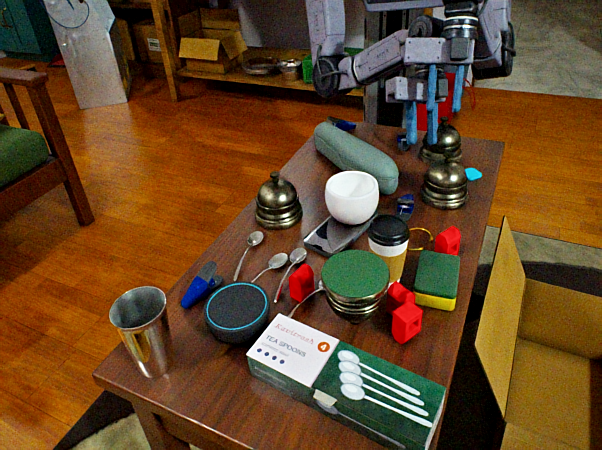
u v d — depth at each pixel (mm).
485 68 1099
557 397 1195
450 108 2482
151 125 2792
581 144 2254
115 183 2261
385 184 956
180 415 604
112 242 1879
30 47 3949
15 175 1664
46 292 1667
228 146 2497
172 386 639
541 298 1250
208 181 2215
